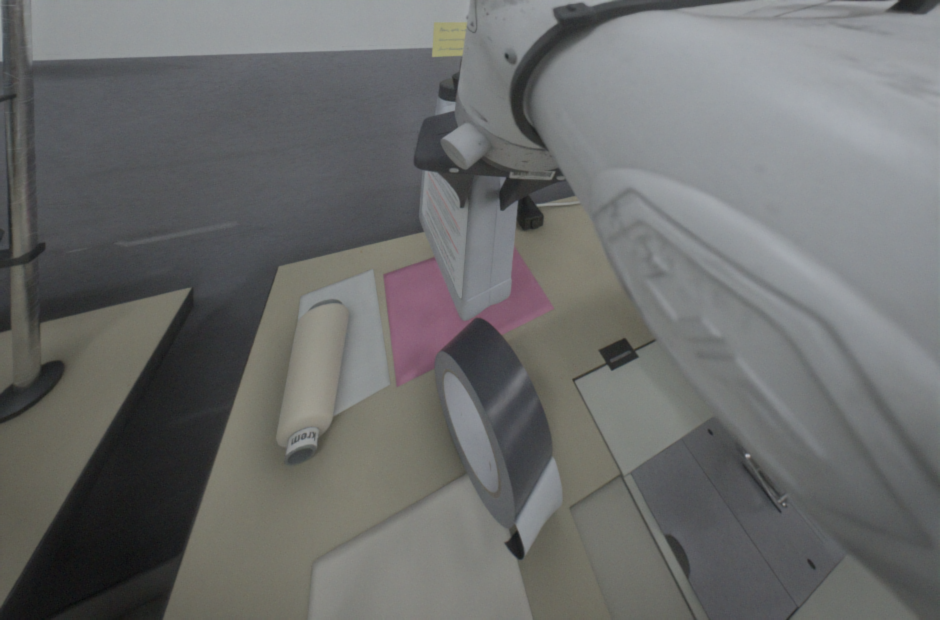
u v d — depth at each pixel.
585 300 0.400
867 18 0.053
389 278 0.421
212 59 0.430
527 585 0.206
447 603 0.199
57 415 0.279
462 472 0.254
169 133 0.420
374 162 0.518
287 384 0.286
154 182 0.419
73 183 0.391
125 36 0.397
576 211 0.564
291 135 0.472
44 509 0.229
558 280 0.427
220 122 0.439
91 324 0.354
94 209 0.400
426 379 0.313
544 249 0.478
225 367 0.466
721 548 0.222
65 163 0.387
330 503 0.236
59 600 0.419
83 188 0.395
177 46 0.416
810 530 0.231
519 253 0.469
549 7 0.069
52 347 0.330
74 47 0.381
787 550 0.222
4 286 0.377
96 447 0.261
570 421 0.286
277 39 0.456
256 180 0.461
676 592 0.207
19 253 0.279
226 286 0.458
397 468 0.255
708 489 0.249
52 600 0.417
